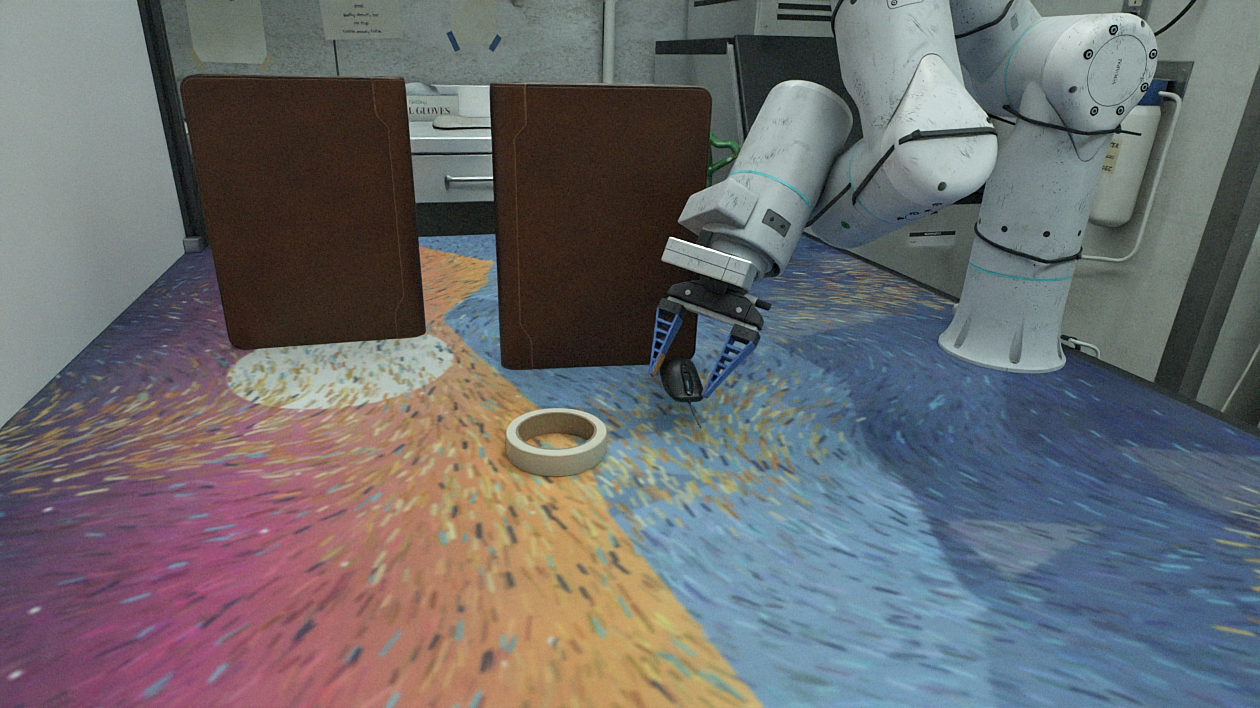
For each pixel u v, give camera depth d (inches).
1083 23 32.14
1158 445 30.53
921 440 30.51
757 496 26.32
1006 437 30.92
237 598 20.87
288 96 34.34
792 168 29.21
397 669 18.58
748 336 28.98
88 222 39.70
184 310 43.78
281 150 35.11
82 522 24.05
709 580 22.01
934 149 25.12
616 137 32.85
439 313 44.23
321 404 32.47
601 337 36.46
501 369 36.52
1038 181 34.75
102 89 43.16
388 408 32.24
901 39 25.96
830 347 40.29
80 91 40.14
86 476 26.63
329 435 29.86
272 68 87.84
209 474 26.93
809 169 29.44
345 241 37.46
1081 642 19.95
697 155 33.71
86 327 38.35
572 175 33.20
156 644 19.19
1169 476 28.22
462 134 74.80
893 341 41.37
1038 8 75.76
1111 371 38.23
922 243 80.95
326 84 34.57
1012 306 37.05
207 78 33.22
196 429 30.10
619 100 32.26
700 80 82.31
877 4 26.29
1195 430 31.88
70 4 39.84
